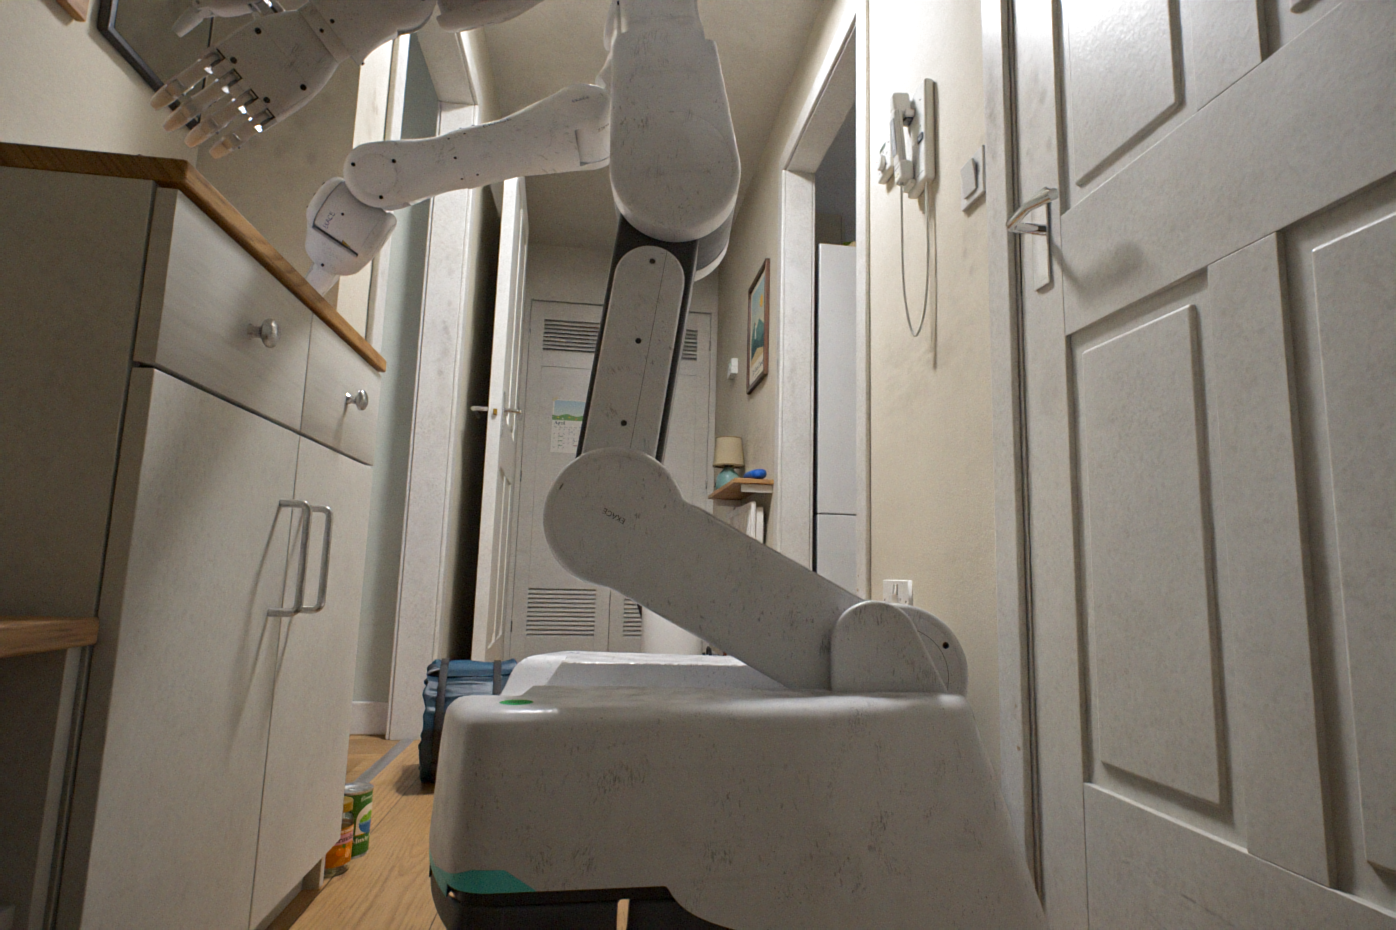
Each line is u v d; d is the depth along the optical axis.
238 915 0.900
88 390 0.667
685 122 0.948
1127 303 0.994
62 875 0.618
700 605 0.866
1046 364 1.169
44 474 0.653
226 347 0.807
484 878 0.643
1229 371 0.827
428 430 2.444
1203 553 0.854
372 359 1.296
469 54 2.421
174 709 0.739
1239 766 0.801
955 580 1.427
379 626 2.435
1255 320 0.797
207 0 0.758
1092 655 1.045
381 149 1.068
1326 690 0.711
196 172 0.722
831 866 0.695
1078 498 1.091
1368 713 0.665
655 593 0.864
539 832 0.658
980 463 1.354
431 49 2.339
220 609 0.821
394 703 2.320
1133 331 0.985
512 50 2.848
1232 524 0.814
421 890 1.239
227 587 0.835
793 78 2.943
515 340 3.076
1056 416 1.137
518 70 2.961
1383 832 0.648
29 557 0.643
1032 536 1.185
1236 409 0.816
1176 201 0.916
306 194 1.403
